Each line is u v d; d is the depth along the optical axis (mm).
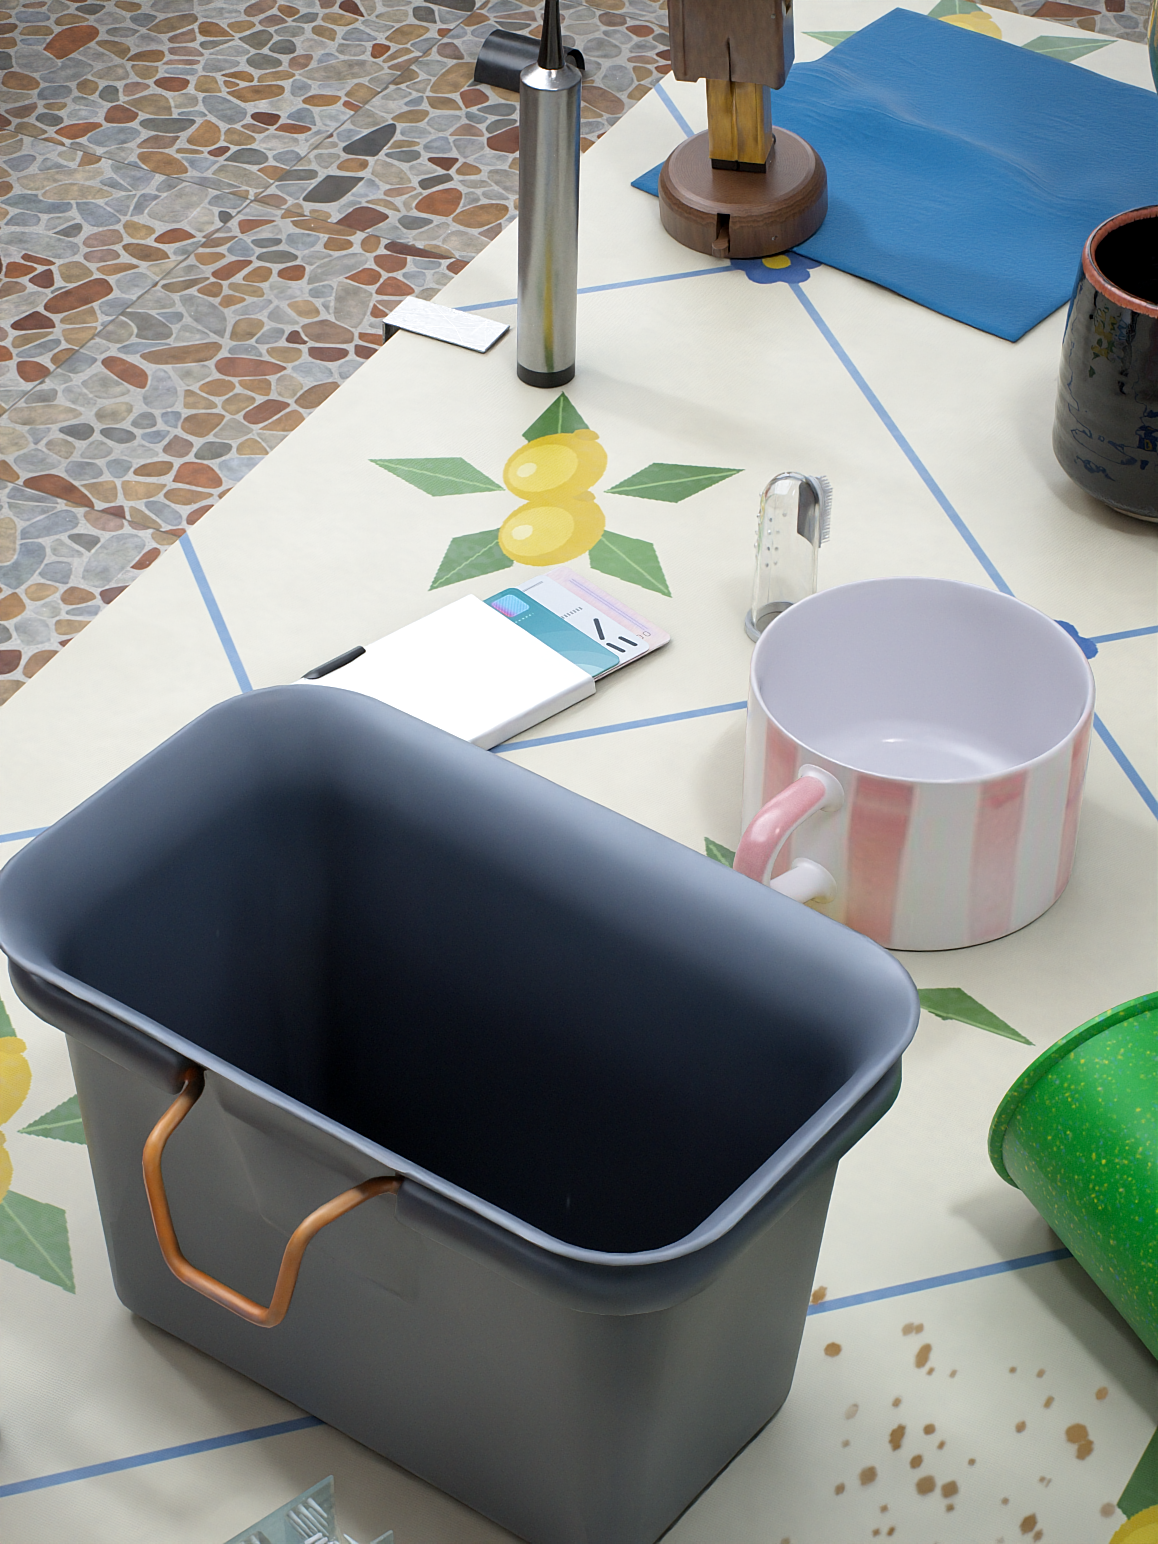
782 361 1393
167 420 2718
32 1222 1046
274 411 2730
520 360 1375
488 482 1329
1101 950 1143
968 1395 1003
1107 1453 989
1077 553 1302
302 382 2760
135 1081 944
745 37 1402
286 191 2971
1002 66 1568
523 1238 849
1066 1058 1002
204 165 3000
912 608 1183
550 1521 942
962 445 1352
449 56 3147
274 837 1010
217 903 1000
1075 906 1158
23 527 2612
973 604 1178
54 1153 1067
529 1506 945
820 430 1358
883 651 1192
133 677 1237
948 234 1462
